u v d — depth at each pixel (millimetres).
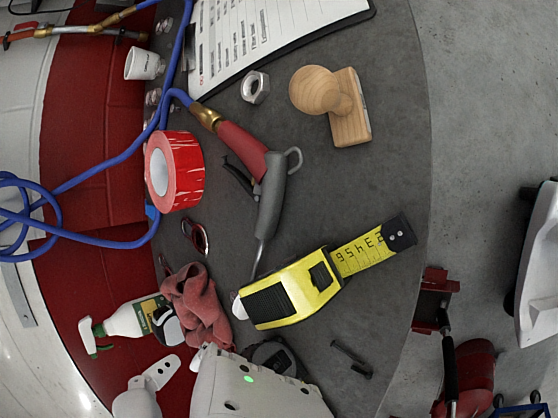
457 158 763
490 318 654
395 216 154
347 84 162
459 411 397
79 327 322
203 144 328
